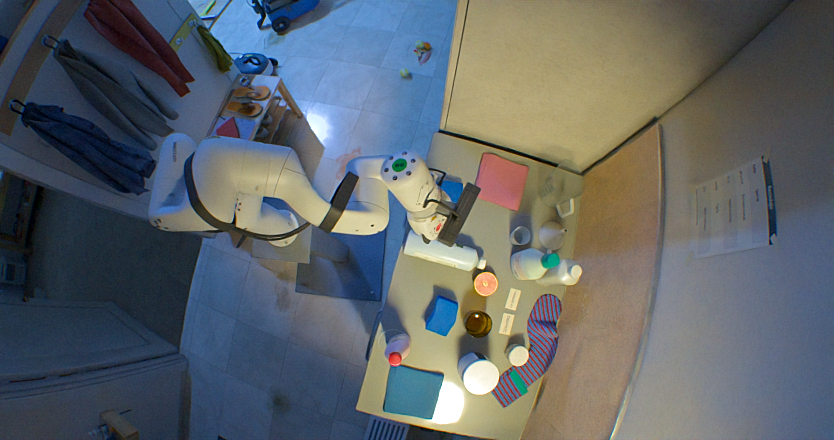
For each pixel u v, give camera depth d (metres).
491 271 0.938
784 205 0.211
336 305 1.794
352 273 1.816
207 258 1.840
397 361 0.682
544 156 1.011
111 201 0.933
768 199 0.246
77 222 1.890
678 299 0.433
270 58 2.017
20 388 0.324
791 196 0.196
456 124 0.988
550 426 0.700
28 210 1.703
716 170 0.381
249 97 1.544
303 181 0.442
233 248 1.853
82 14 0.436
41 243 1.844
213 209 0.374
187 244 1.857
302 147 1.976
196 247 1.853
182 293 1.793
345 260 1.779
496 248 0.951
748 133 0.292
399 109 2.023
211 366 1.704
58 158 0.590
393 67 2.091
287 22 2.108
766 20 0.173
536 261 0.751
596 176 0.889
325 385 1.702
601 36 0.454
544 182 0.920
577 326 0.777
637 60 0.465
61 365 0.681
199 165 0.370
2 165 0.300
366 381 0.877
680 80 0.446
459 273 0.938
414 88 2.055
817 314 0.117
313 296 1.802
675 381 0.365
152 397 1.293
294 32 2.181
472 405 0.862
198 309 1.775
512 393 0.859
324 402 1.681
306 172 1.943
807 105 0.141
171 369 1.496
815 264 0.138
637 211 0.628
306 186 0.443
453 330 0.907
